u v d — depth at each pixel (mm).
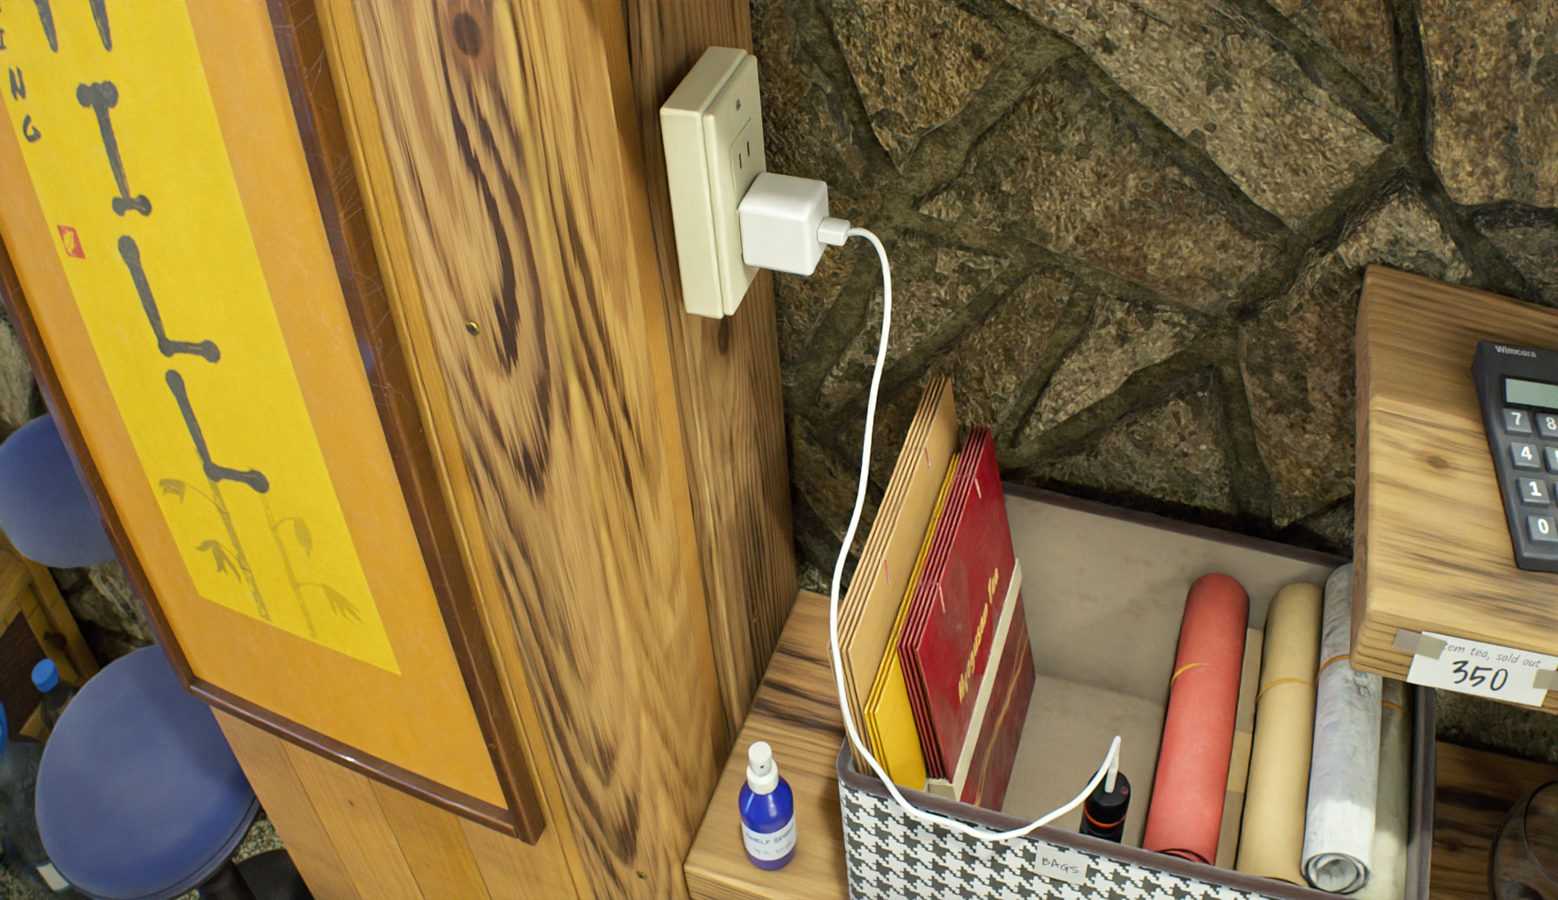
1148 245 851
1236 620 887
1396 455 648
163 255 777
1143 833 955
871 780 804
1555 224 715
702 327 860
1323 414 871
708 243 736
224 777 1403
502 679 925
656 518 837
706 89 704
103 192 765
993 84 849
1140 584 971
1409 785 779
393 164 654
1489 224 735
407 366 756
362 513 853
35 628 1930
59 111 735
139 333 843
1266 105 760
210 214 732
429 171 646
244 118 671
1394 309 732
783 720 1077
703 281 755
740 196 745
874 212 928
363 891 1328
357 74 636
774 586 1105
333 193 660
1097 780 780
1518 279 762
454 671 927
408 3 586
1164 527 930
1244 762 857
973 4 819
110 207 771
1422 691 805
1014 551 1003
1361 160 755
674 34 743
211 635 1079
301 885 1821
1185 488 973
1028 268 924
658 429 818
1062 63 819
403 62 609
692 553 947
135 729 1462
